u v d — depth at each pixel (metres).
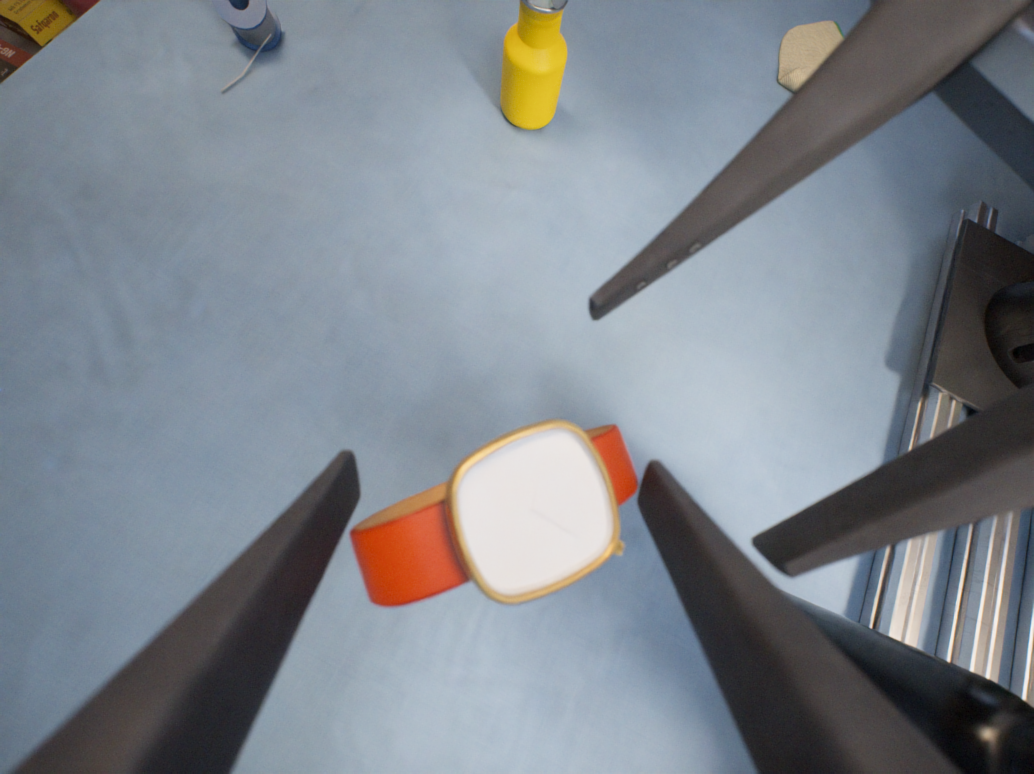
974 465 0.071
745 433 0.402
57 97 0.386
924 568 0.363
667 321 0.419
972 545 0.394
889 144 0.522
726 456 0.394
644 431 0.389
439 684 0.319
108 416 0.330
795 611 0.062
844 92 0.074
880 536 0.073
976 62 0.083
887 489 0.079
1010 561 0.376
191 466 0.330
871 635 0.253
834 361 0.436
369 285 0.385
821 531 0.079
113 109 0.391
